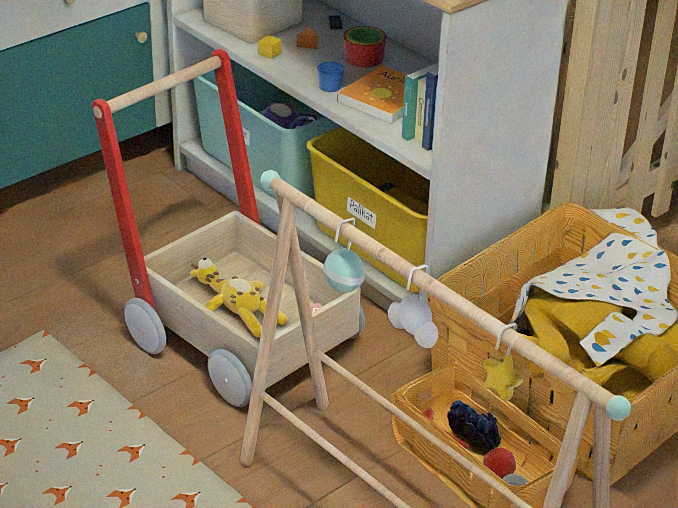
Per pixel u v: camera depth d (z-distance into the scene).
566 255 2.747
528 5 2.399
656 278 2.528
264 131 2.850
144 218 2.995
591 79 2.568
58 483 2.361
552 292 2.451
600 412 1.814
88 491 2.349
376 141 2.553
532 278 2.535
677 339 2.442
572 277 2.507
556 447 2.328
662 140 3.301
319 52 2.811
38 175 3.119
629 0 2.542
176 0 2.911
